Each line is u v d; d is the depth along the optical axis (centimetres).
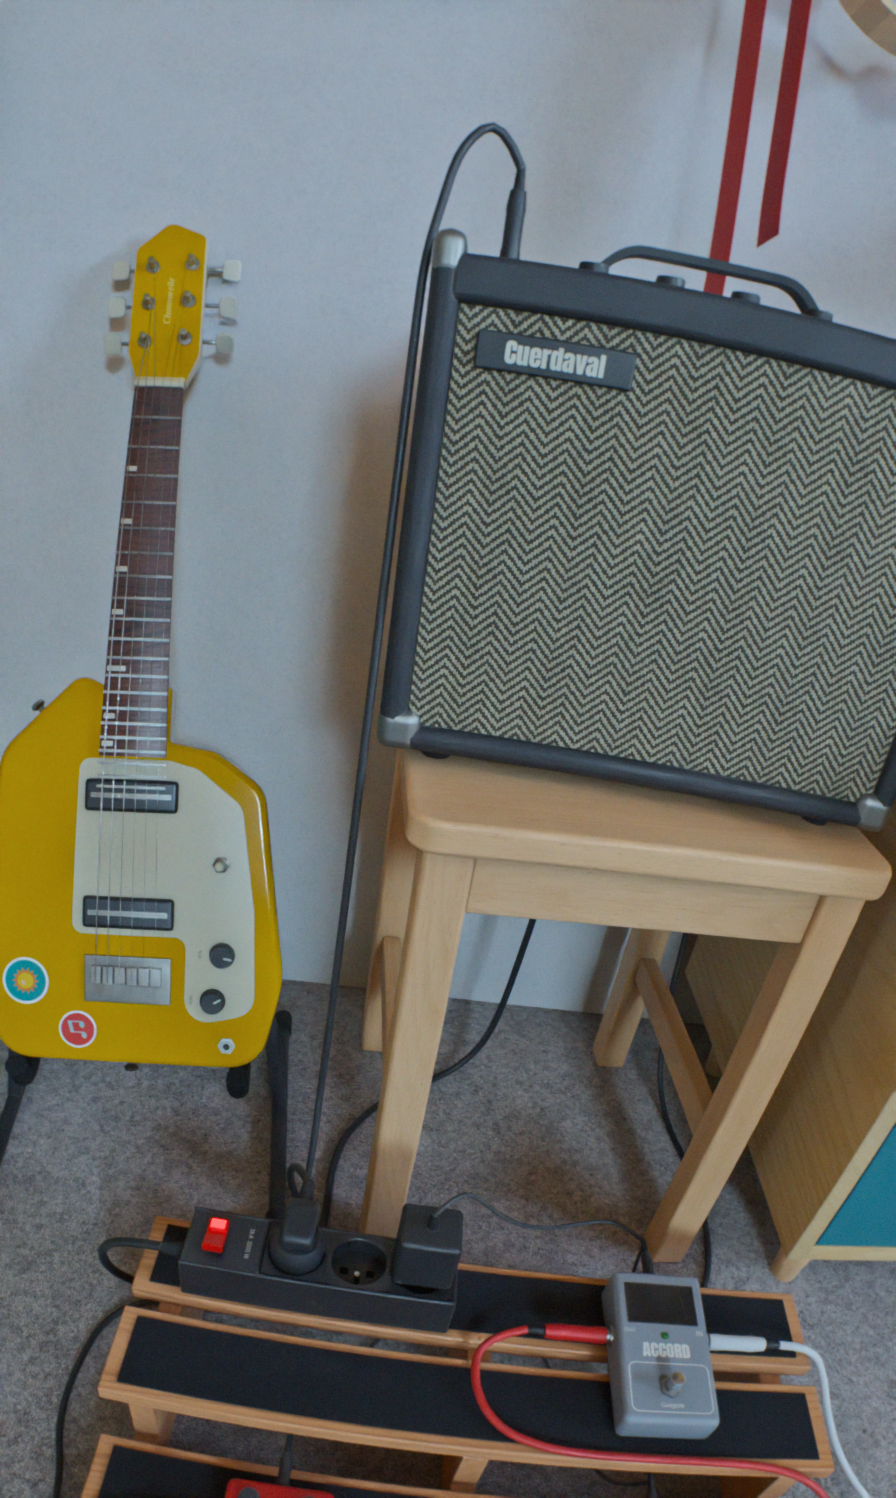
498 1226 83.4
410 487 48.5
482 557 50.7
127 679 70.3
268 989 77.3
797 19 46.8
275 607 85.5
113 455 77.2
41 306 69.1
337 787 96.6
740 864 54.0
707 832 55.9
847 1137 63.6
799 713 53.2
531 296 41.4
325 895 104.7
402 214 63.9
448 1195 86.1
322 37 55.5
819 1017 70.6
